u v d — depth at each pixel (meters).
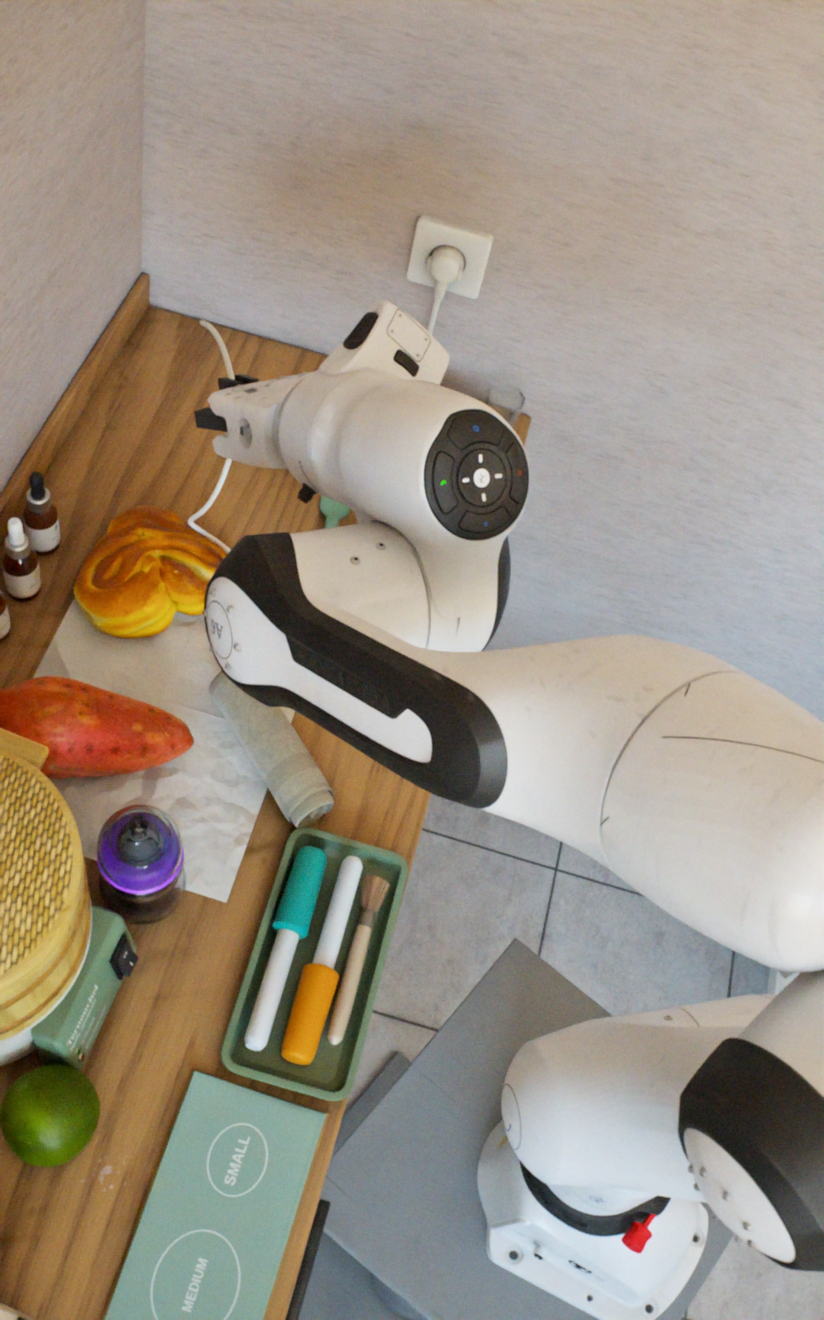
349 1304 1.581
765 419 1.300
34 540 1.140
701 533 1.464
